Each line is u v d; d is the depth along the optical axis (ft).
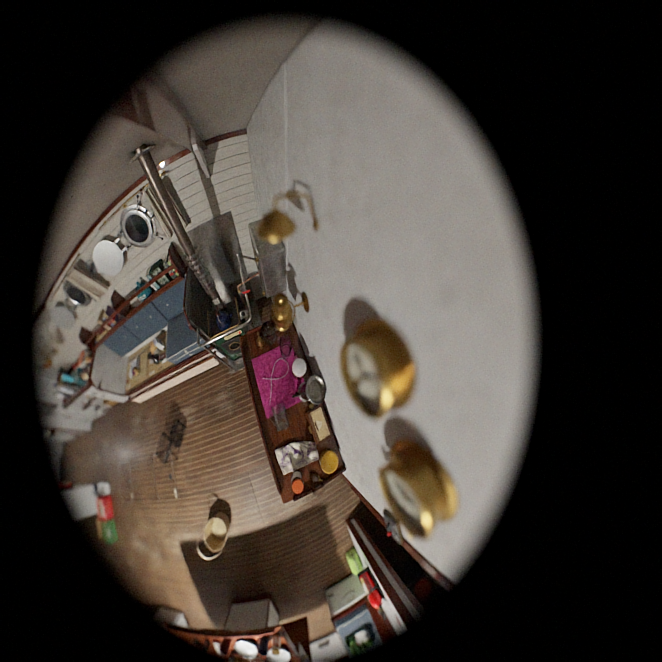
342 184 0.666
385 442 0.942
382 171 0.402
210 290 3.414
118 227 1.783
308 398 2.285
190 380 5.643
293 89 0.514
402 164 0.305
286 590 2.411
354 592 1.811
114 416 4.534
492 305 0.165
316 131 0.609
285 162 1.153
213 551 2.958
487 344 0.198
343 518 3.600
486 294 0.180
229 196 3.090
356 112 0.329
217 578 2.431
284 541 3.348
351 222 0.741
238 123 1.568
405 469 0.546
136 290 3.089
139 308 3.325
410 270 0.478
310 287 1.778
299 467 2.290
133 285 3.118
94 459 3.171
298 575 2.713
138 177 1.404
